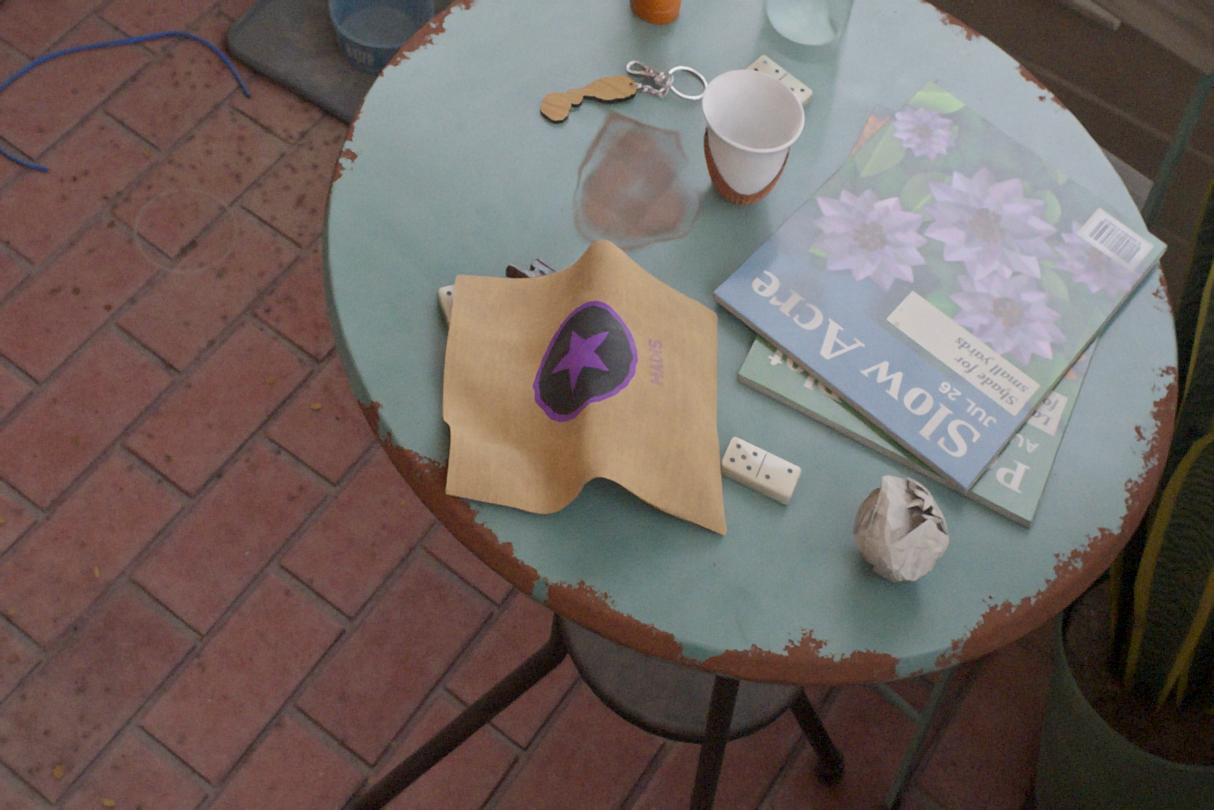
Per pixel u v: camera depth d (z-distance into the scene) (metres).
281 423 2.315
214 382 2.337
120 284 2.409
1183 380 1.770
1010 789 2.141
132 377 2.329
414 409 1.361
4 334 2.344
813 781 2.120
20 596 2.140
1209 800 1.980
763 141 1.519
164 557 2.190
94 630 2.127
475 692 2.135
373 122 1.517
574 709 2.137
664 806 2.083
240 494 2.251
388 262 1.436
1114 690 1.998
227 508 2.237
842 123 1.576
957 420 1.396
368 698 2.116
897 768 2.141
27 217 2.454
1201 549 1.810
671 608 1.290
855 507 1.355
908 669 1.295
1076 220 1.527
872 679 1.291
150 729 2.066
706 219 1.497
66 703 2.072
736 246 1.485
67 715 2.065
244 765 2.054
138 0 2.702
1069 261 1.500
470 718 1.873
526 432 1.350
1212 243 1.679
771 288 1.449
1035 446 1.398
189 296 2.410
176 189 2.509
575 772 2.093
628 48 1.598
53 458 2.249
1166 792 1.959
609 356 1.345
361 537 2.236
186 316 2.391
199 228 2.476
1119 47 2.141
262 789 2.040
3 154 2.507
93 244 2.440
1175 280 2.232
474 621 2.187
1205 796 1.969
